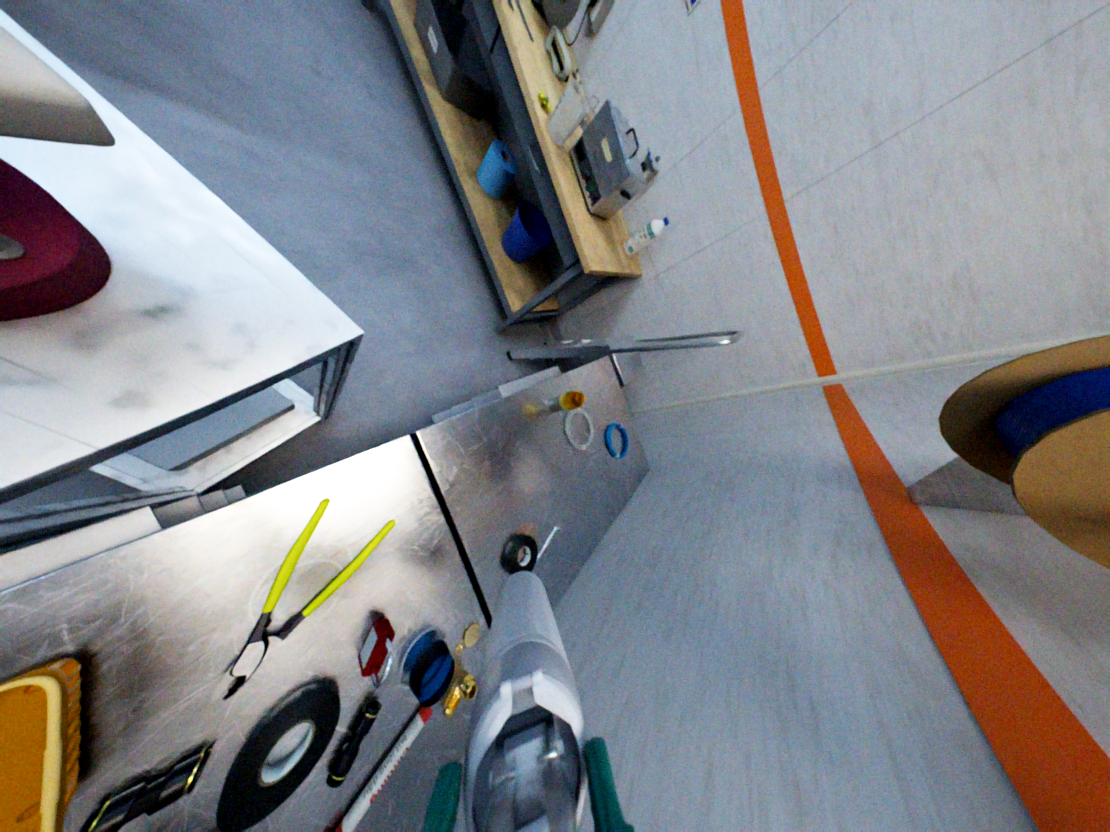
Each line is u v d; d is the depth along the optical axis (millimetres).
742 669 392
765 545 553
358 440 1158
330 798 336
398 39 1606
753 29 1103
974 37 882
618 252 1399
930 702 332
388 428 1244
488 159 1586
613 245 1373
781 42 1069
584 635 509
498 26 1182
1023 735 307
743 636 425
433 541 448
